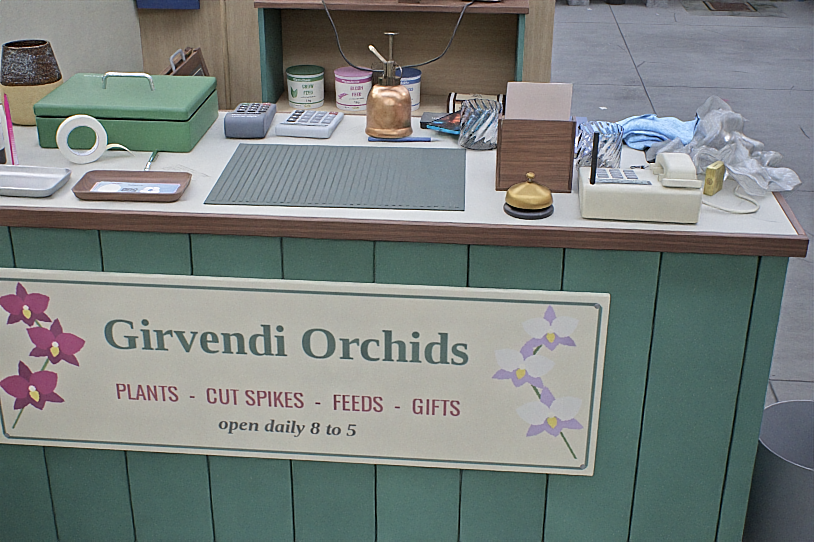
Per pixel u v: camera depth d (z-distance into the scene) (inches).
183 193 75.01
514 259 71.71
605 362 74.29
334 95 157.40
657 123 84.39
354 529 82.05
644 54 257.30
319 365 75.81
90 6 138.94
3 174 77.66
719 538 79.34
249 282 73.59
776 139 199.86
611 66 247.08
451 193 74.78
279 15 153.93
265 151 82.63
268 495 81.44
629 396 75.23
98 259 74.43
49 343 77.00
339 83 149.54
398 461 78.56
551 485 78.85
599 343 73.18
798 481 83.53
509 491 79.39
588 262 71.34
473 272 72.36
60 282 74.87
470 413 76.35
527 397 75.41
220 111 92.60
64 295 75.27
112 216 71.98
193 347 76.10
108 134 82.47
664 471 77.51
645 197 69.63
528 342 73.62
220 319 74.97
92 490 82.70
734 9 304.03
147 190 74.94
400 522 81.41
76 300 75.35
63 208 72.42
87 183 75.81
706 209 72.73
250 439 78.89
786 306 138.63
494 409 76.04
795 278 146.15
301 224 71.02
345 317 74.05
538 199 70.62
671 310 72.25
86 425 79.65
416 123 89.67
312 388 76.63
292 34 156.06
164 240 73.39
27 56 86.22
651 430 76.20
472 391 75.59
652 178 72.63
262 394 77.20
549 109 72.93
